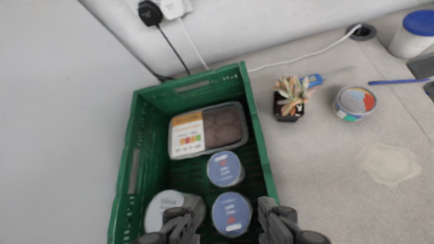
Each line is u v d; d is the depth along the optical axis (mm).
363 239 328
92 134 341
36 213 236
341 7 514
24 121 245
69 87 318
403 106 416
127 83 474
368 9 532
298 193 388
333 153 408
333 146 414
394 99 428
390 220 331
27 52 267
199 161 470
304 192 386
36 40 283
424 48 432
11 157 225
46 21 305
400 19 529
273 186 251
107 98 396
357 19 559
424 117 395
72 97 319
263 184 404
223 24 514
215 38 554
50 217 249
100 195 329
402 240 315
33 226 230
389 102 428
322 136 431
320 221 356
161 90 418
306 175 401
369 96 404
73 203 282
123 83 458
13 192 219
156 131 460
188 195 360
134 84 502
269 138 462
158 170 430
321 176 392
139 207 344
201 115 481
